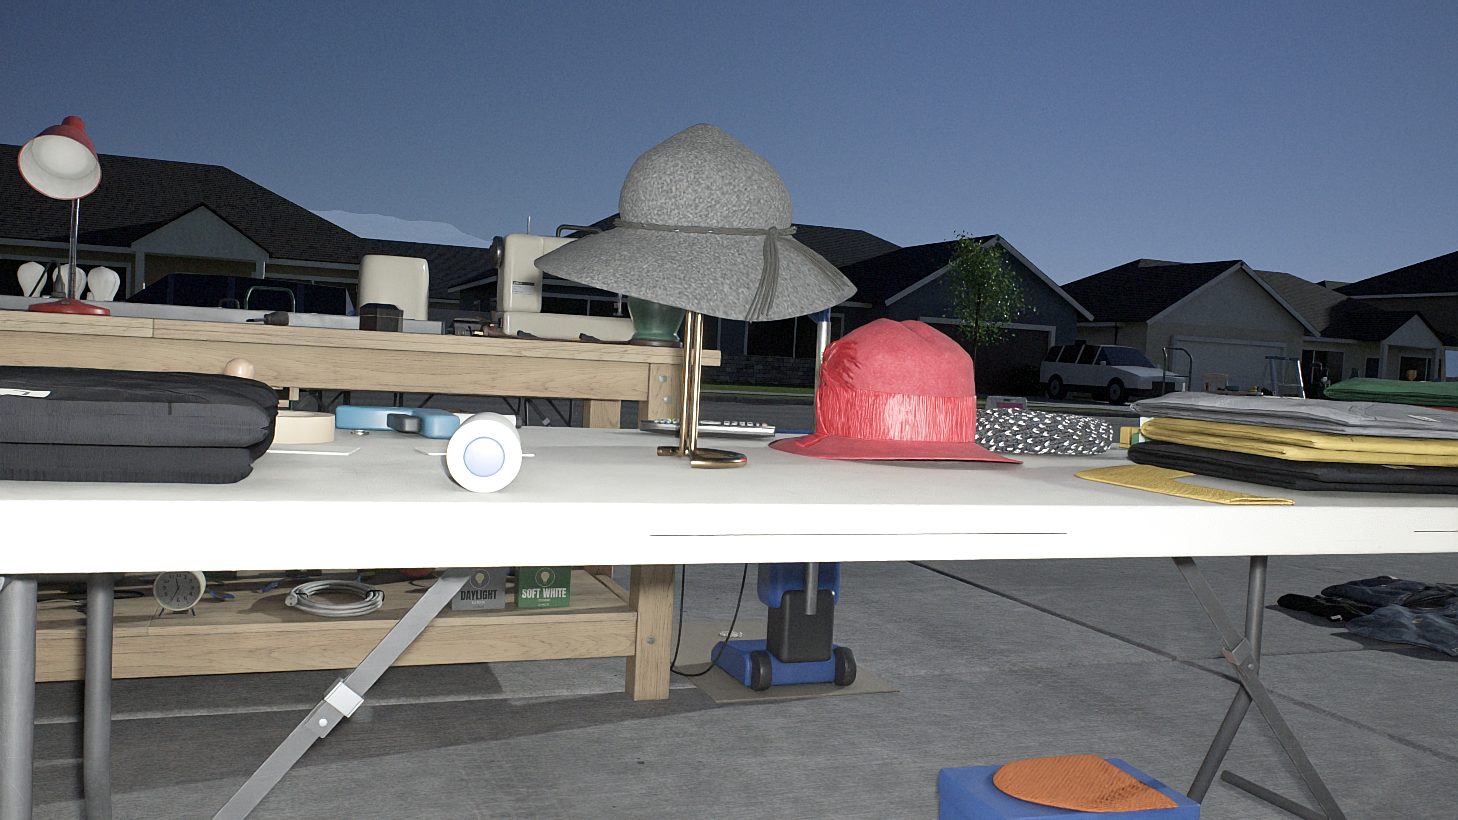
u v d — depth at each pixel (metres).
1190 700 3.106
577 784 2.271
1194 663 3.523
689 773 2.364
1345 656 3.717
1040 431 1.497
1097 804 1.635
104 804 1.244
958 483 1.078
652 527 0.817
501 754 2.415
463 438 0.821
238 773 2.234
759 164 1.108
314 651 2.564
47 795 2.082
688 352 1.152
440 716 2.639
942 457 1.227
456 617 2.669
